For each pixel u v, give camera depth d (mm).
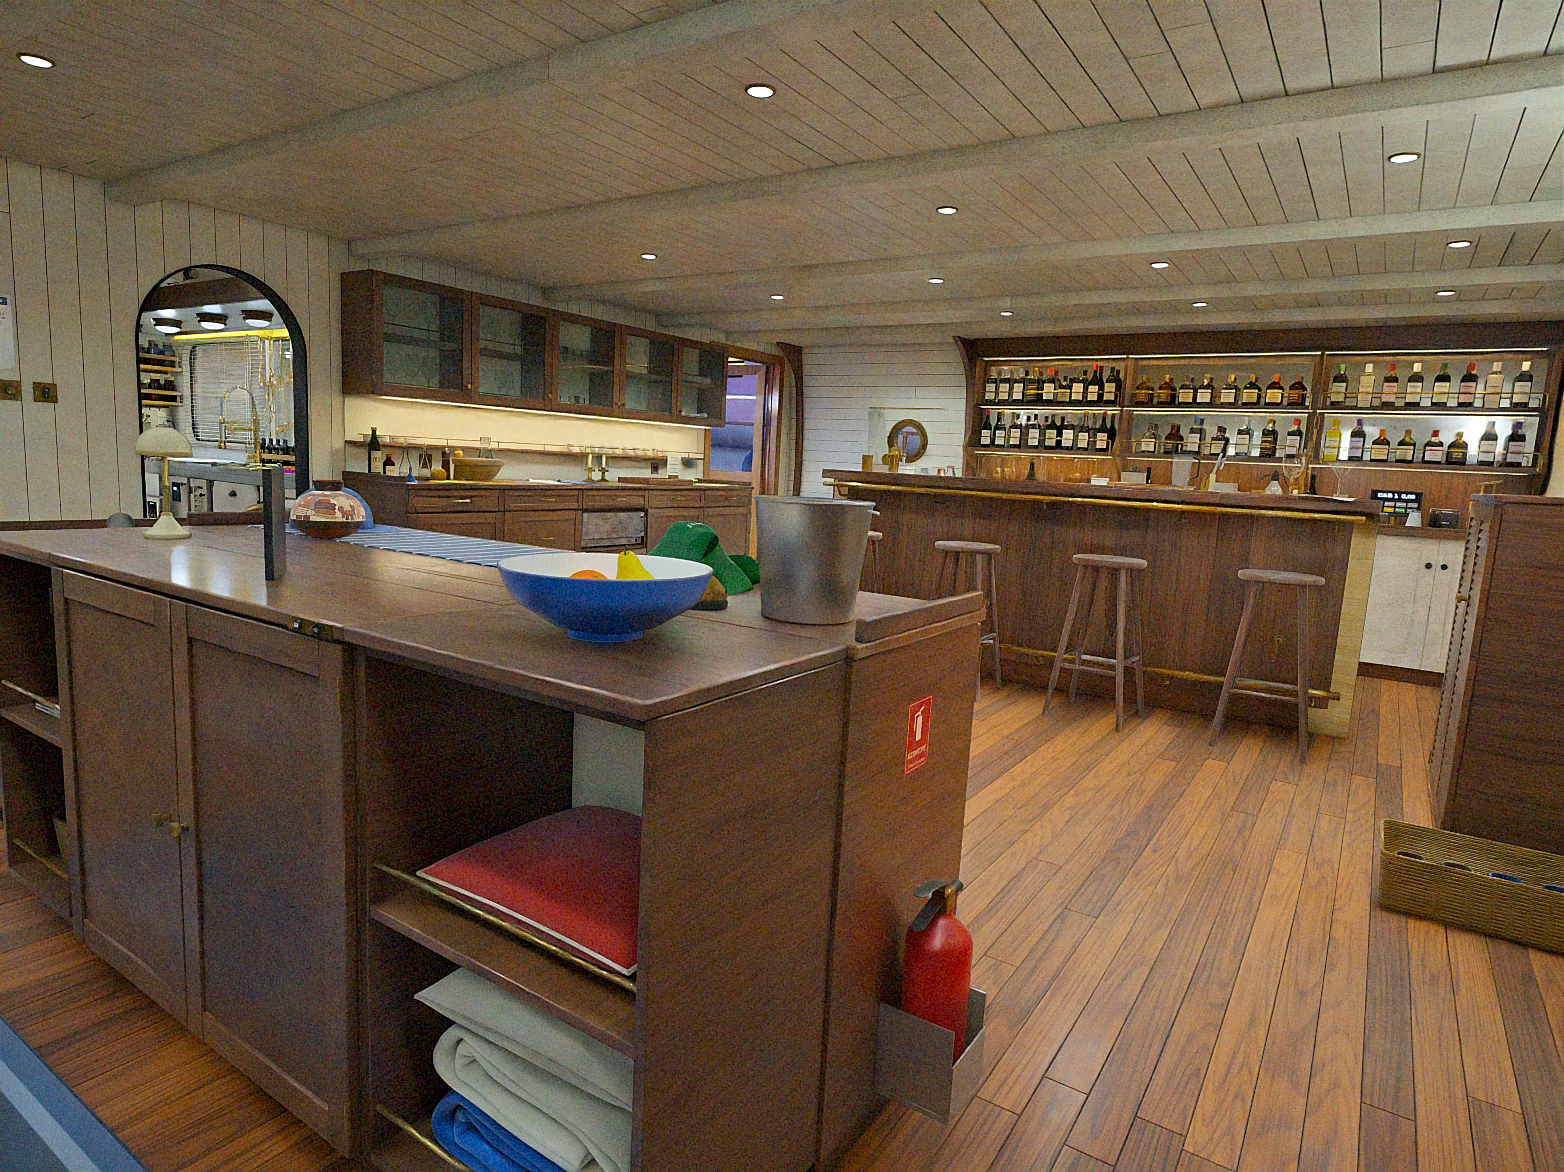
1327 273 4351
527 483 5333
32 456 3770
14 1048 1648
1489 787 2630
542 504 5318
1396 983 2122
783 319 6194
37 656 2123
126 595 1589
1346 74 2257
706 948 1067
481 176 3498
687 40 2128
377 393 4693
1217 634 4395
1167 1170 1510
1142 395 6480
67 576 1729
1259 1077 1759
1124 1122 1616
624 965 1070
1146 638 4554
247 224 4346
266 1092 1580
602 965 1095
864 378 7907
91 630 1704
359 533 2388
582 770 1573
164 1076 1606
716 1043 1111
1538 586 2529
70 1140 1443
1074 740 3937
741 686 1061
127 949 1743
